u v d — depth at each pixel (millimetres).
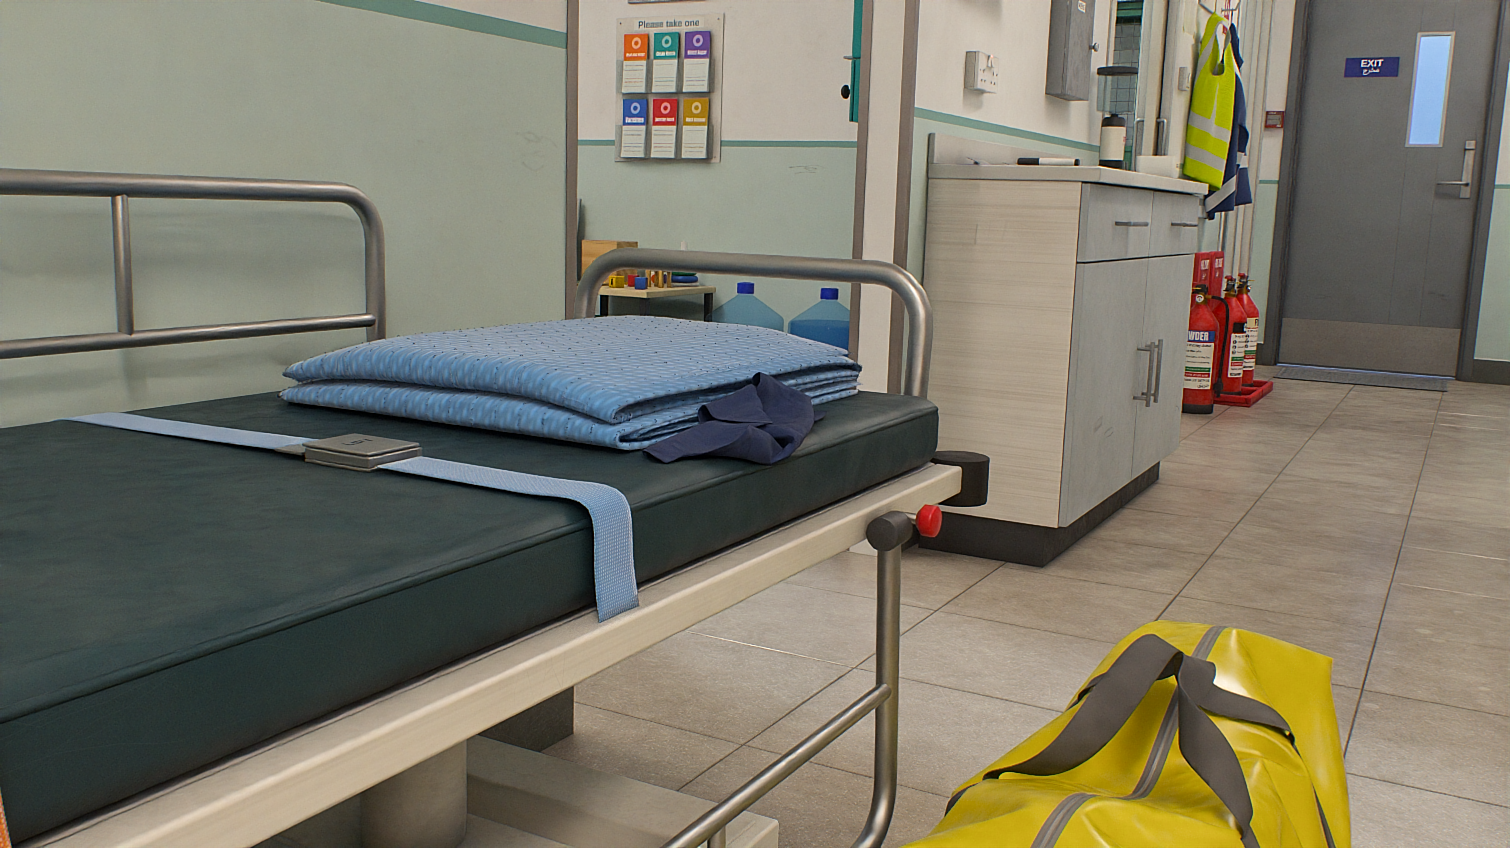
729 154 4666
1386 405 5835
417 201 1570
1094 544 3200
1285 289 7262
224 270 1340
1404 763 1956
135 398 1266
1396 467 4348
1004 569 2949
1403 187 6918
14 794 517
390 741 673
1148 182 3177
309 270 1437
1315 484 4022
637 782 1256
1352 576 2986
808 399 1214
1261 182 7182
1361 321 7098
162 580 655
